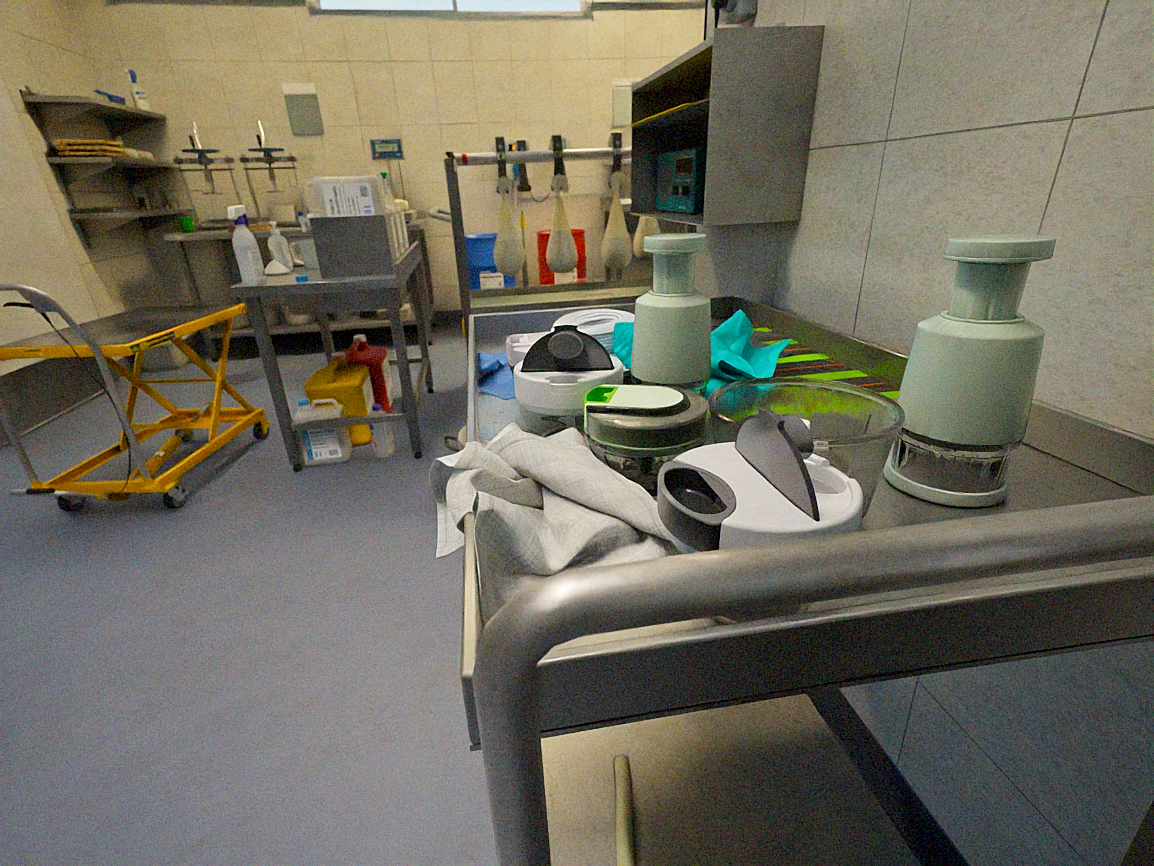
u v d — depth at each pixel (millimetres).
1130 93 565
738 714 1080
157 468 2316
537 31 4238
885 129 880
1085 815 686
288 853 1037
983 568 231
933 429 515
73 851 1066
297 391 3416
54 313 3203
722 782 963
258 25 3974
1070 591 350
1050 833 733
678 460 422
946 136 772
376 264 2207
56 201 3398
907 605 337
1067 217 630
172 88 4032
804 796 938
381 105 4257
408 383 2357
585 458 545
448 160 2437
